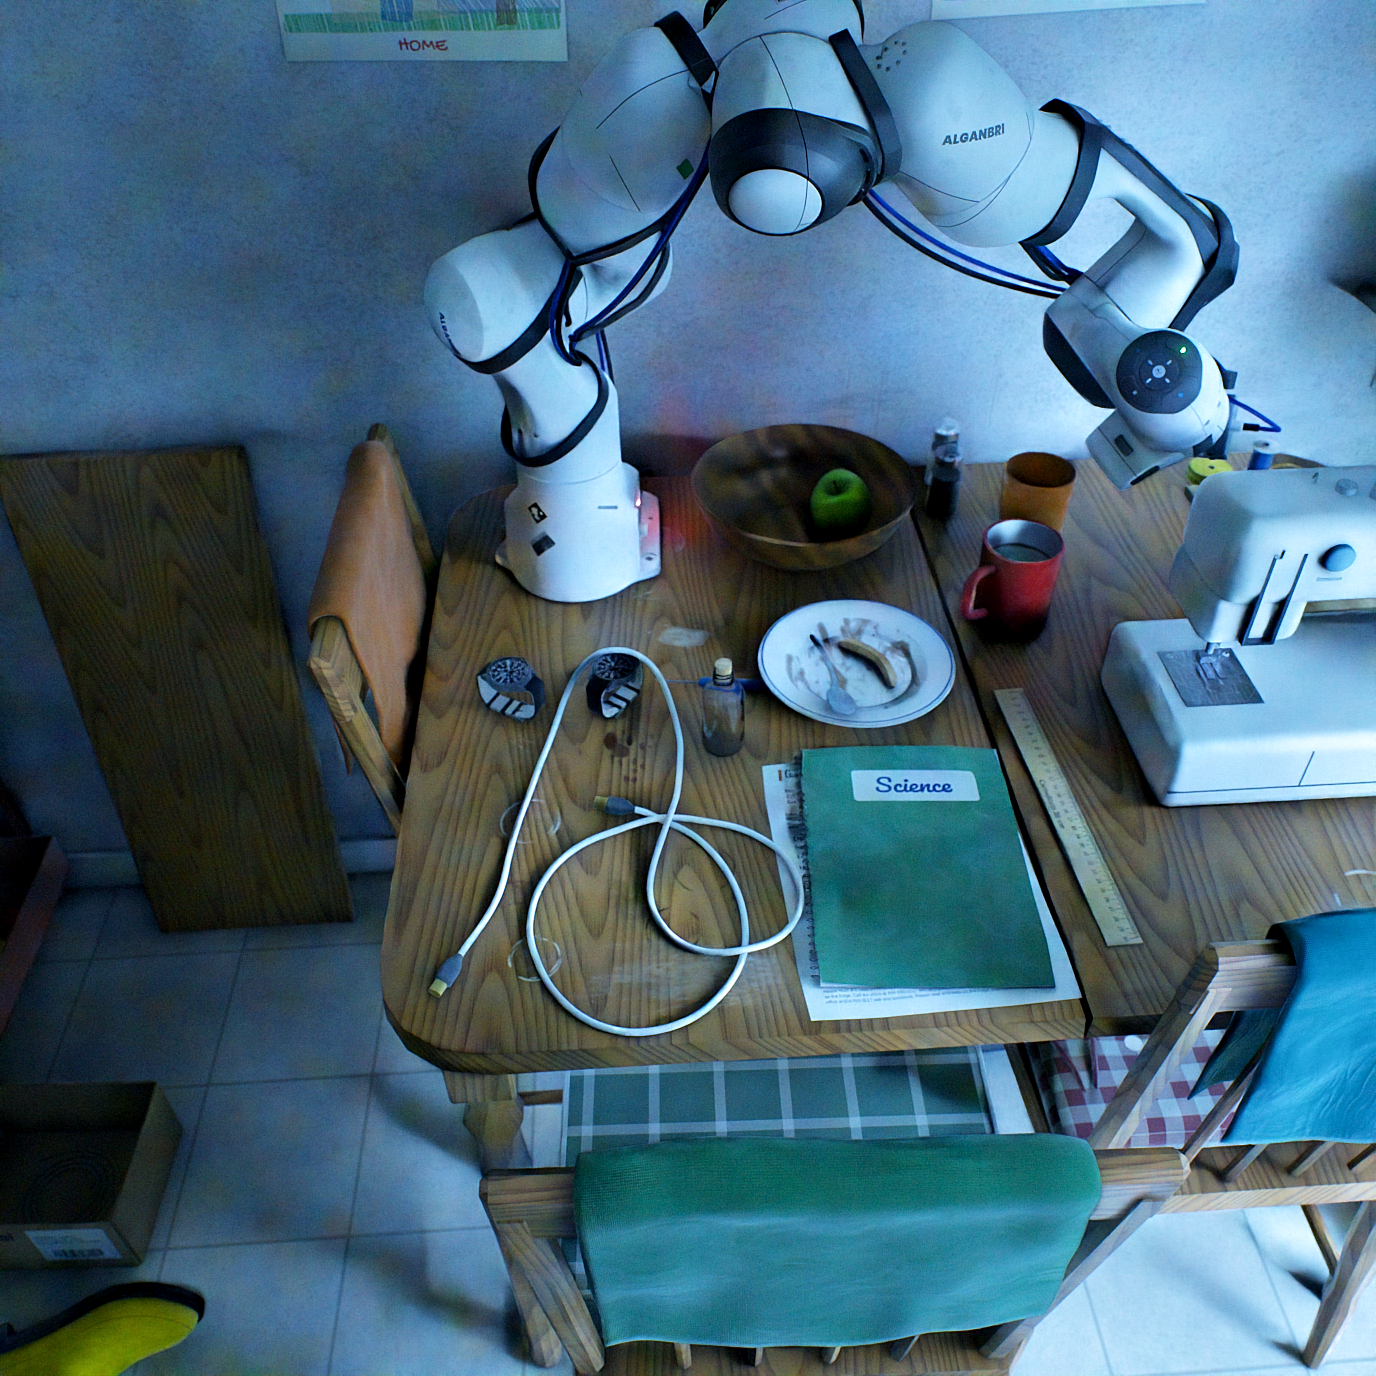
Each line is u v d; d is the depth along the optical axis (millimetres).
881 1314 776
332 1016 1819
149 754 1734
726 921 1016
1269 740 1052
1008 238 975
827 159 862
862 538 1283
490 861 1066
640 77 899
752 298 1430
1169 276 1076
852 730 1185
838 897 1023
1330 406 1576
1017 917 1006
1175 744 1055
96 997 1847
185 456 1489
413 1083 1736
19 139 1266
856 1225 695
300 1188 1622
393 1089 1729
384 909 1967
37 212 1314
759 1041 935
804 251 1397
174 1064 1761
